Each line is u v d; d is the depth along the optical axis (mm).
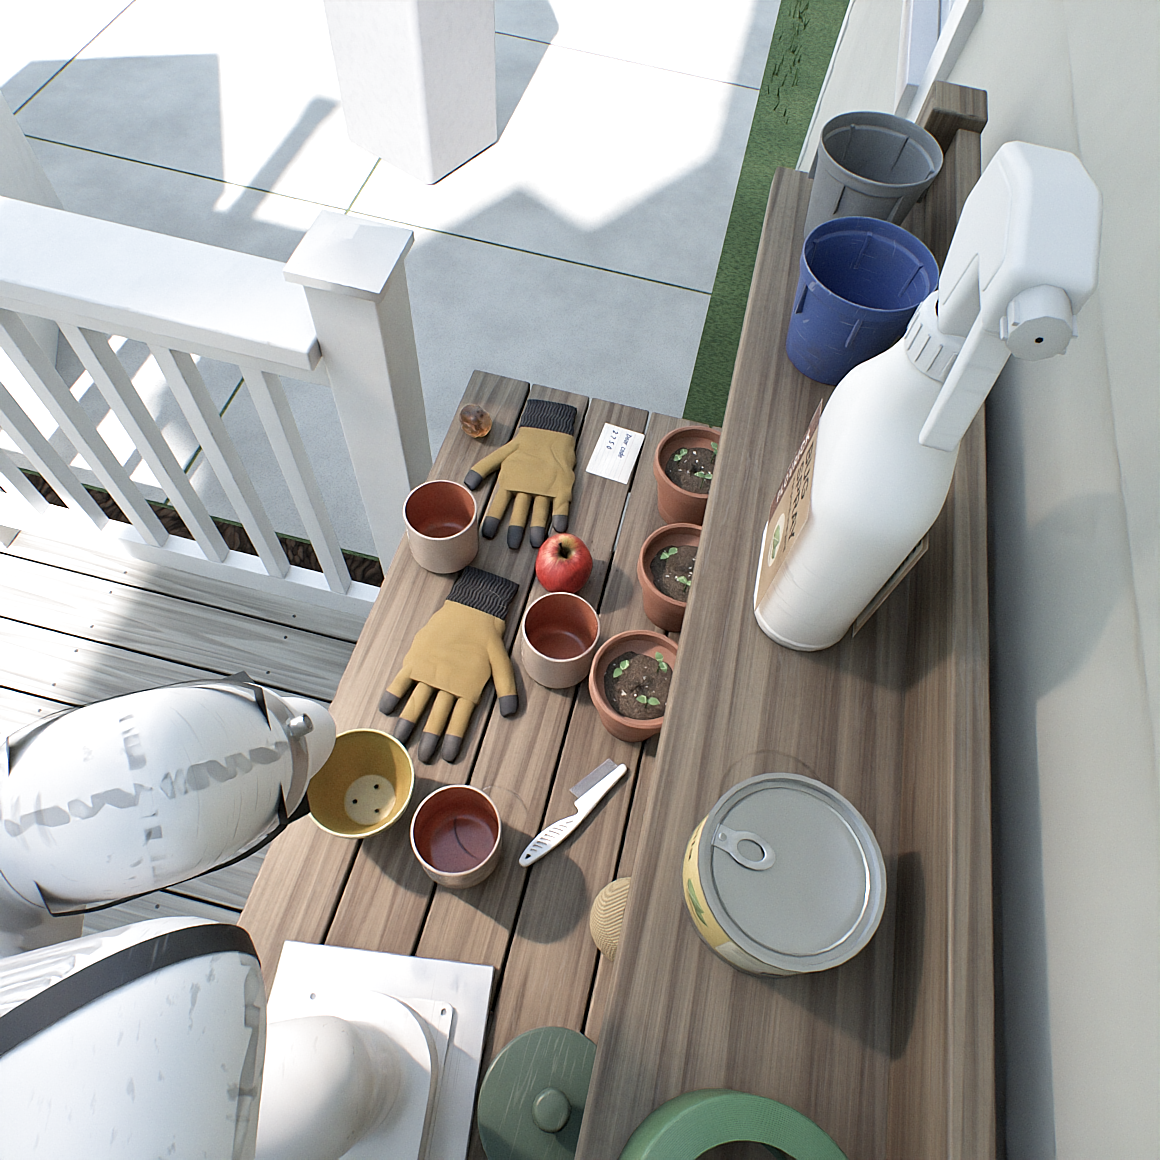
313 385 2133
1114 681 356
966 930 339
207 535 1591
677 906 391
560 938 748
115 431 2009
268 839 351
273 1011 693
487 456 999
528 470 988
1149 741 325
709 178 2714
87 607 1773
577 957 742
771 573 432
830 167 572
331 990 700
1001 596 471
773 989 376
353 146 2641
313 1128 429
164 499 1924
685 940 384
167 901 1500
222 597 1811
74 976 248
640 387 2225
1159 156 423
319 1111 431
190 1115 239
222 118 2656
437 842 780
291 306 1005
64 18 2861
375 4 2173
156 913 1489
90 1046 238
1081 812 353
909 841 400
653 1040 362
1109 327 424
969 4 856
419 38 2186
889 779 431
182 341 1089
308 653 1762
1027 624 436
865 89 1542
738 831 369
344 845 773
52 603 1771
